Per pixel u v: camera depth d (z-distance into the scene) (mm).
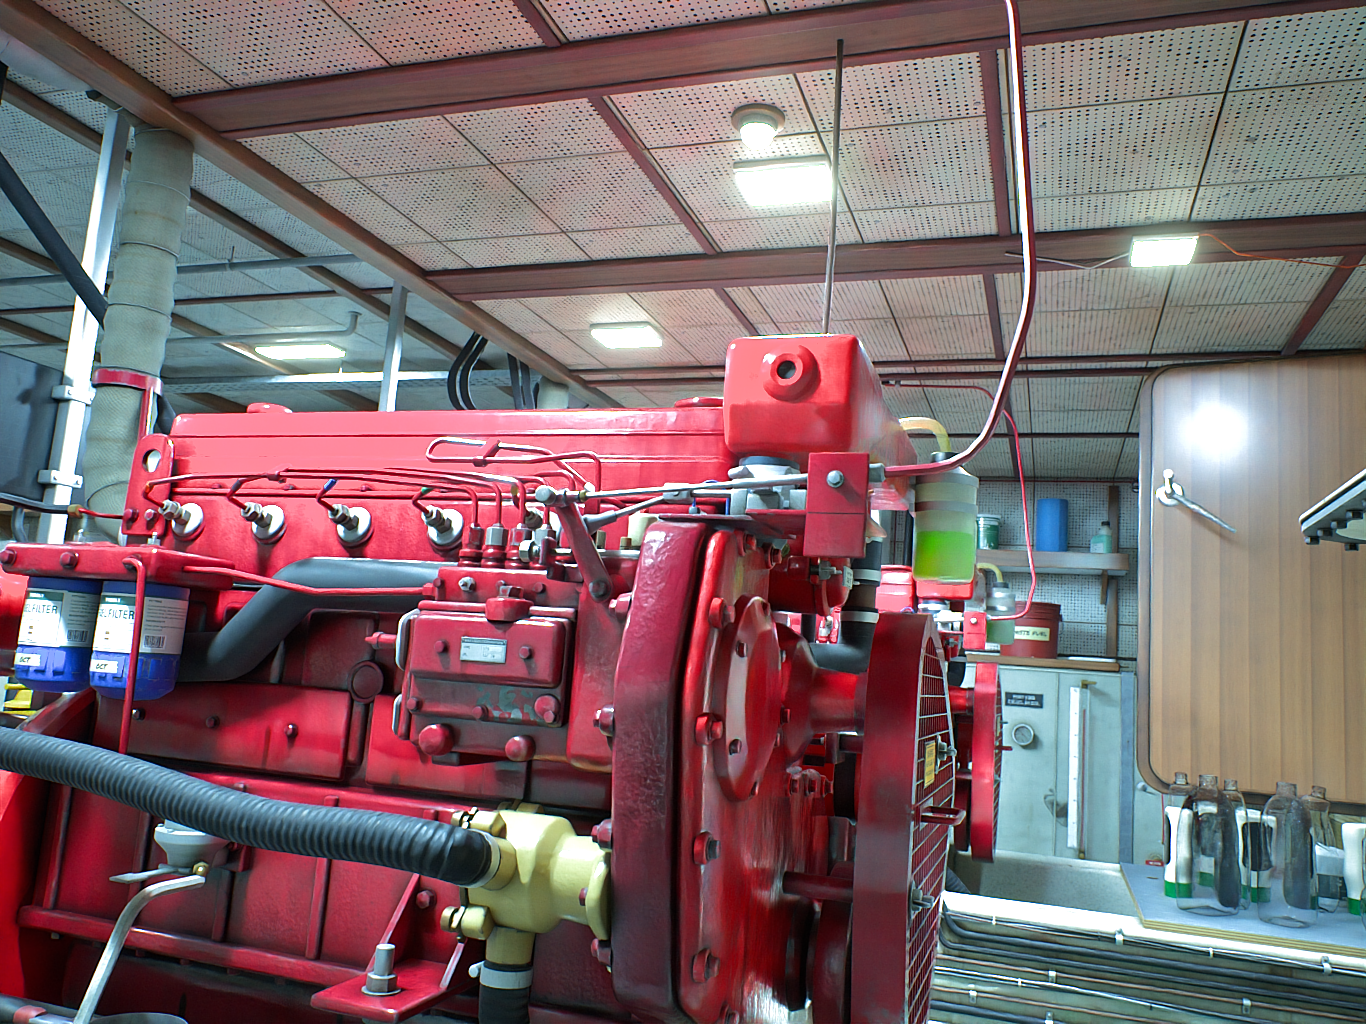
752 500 860
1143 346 2676
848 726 1109
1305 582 2426
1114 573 4137
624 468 1138
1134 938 1963
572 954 1008
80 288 1859
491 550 1010
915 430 3722
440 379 4272
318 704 1178
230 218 2941
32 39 1588
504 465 1186
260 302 3728
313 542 1235
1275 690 2420
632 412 1163
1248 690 2447
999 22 1417
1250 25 1396
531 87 1663
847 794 1320
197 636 1215
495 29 1530
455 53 1598
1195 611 2529
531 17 1482
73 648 1169
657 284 2445
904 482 1285
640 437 1150
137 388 1785
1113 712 3643
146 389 1789
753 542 864
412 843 795
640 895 798
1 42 1609
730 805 858
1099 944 1988
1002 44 1458
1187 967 1923
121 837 1199
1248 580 2484
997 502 4396
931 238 2130
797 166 1840
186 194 1868
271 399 5210
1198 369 2615
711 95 1662
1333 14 1363
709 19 1470
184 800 913
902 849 971
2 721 1448
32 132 2563
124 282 1794
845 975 998
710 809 807
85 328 1985
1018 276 2288
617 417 1167
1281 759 2392
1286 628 2430
